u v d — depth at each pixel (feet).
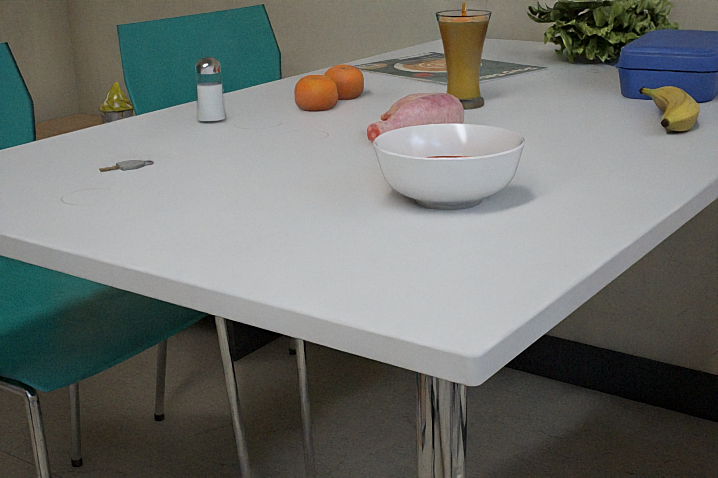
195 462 6.443
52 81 9.344
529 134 4.198
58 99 9.431
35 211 3.384
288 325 2.553
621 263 2.881
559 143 4.038
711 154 3.805
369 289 2.632
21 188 3.659
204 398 7.256
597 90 5.034
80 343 4.575
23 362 4.385
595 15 5.526
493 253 2.859
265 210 3.313
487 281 2.659
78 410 6.278
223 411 7.066
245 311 2.630
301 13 7.798
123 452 6.586
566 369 7.270
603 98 4.845
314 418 6.932
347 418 6.917
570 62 5.787
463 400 2.588
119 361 4.545
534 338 2.476
